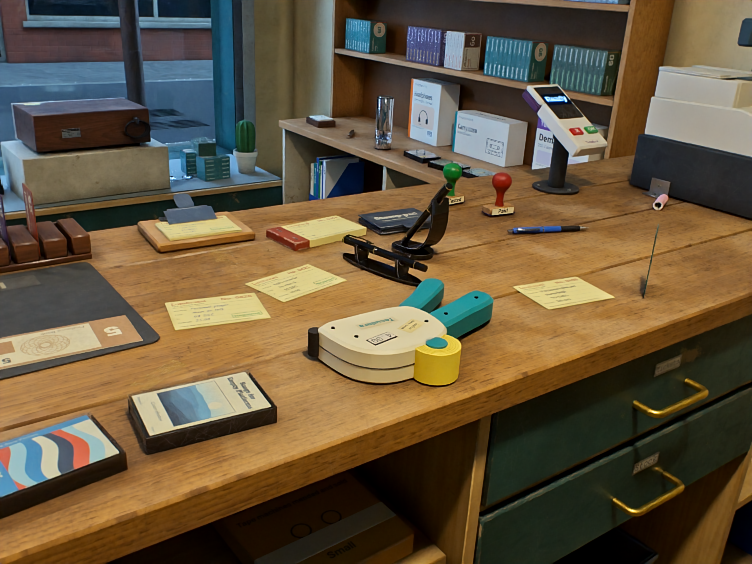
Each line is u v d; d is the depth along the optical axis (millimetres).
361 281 936
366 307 862
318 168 2767
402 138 2559
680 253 1100
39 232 947
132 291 873
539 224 1200
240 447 597
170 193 2688
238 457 584
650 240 1150
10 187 2618
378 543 812
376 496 932
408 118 2713
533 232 1150
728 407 1087
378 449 644
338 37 2768
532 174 1519
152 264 956
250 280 922
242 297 869
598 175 1539
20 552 480
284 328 801
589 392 847
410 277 943
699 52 1767
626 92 1800
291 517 844
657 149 1397
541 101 1358
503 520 834
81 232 955
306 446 602
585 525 952
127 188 2637
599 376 848
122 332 766
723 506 1254
